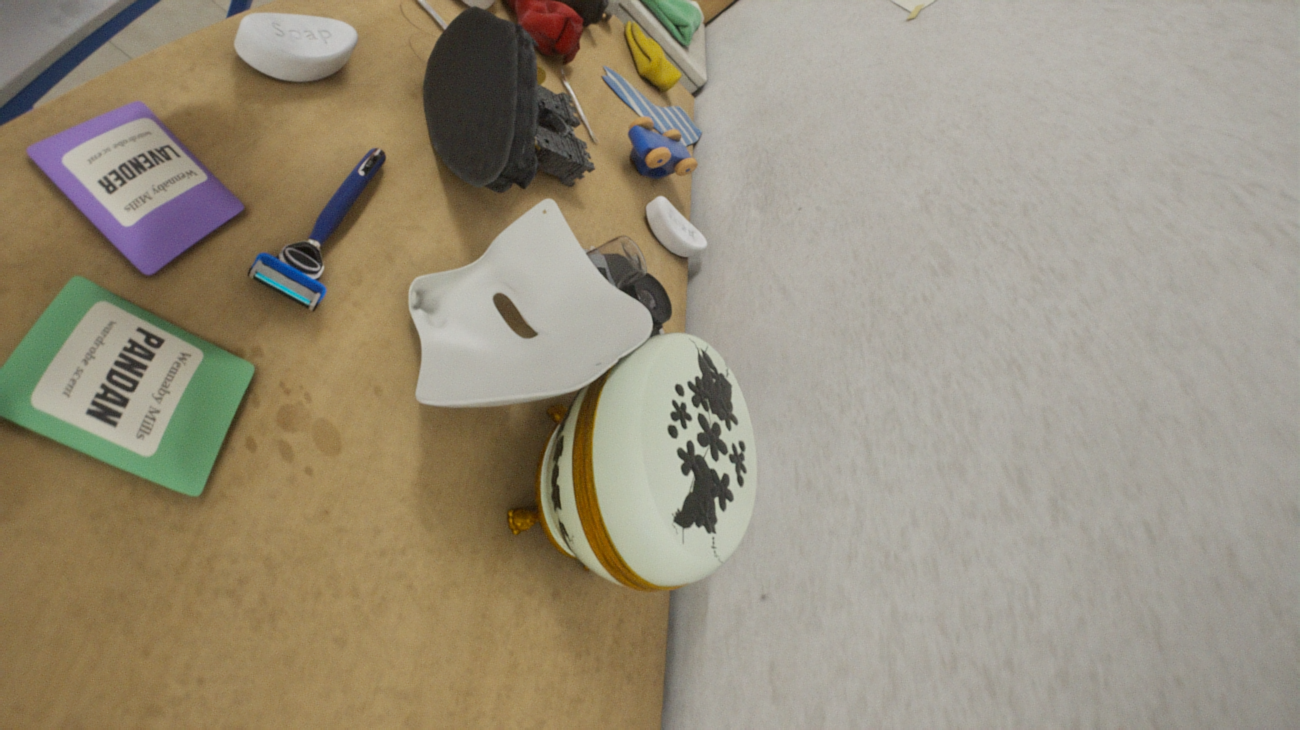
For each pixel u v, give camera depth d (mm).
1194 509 146
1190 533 142
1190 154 215
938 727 177
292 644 150
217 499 153
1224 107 203
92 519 110
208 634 126
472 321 276
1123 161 256
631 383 231
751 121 765
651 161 558
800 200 533
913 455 281
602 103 630
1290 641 91
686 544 200
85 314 123
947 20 517
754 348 451
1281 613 98
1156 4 276
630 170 599
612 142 597
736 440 269
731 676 274
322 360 220
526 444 302
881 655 222
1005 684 169
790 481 339
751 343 458
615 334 280
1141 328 206
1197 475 151
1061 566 182
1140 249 224
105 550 109
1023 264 288
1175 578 138
